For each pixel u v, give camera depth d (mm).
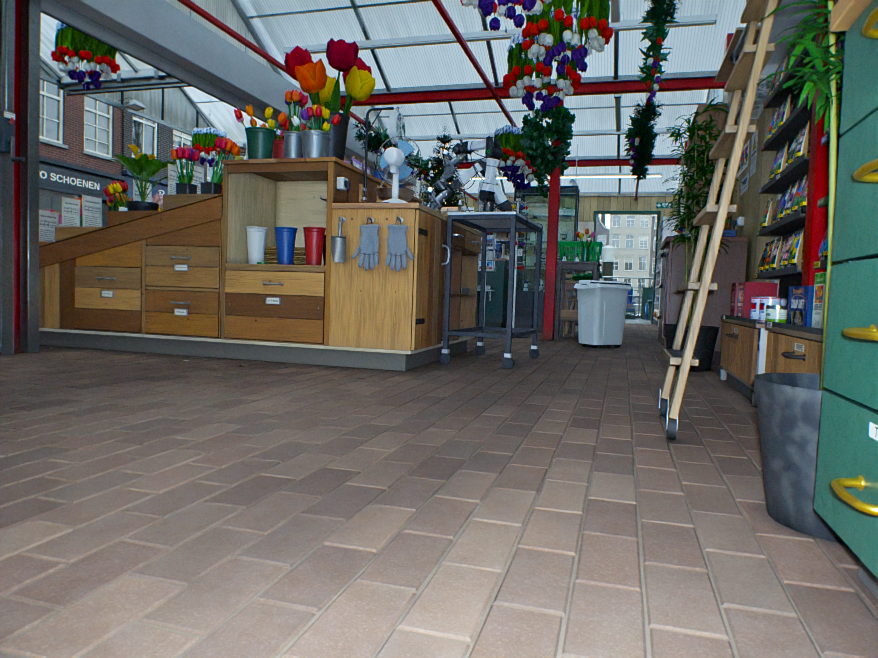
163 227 3746
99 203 4322
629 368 3982
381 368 3474
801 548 1108
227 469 1471
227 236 3652
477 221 4093
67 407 2131
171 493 1289
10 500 1206
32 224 3632
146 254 3787
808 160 2602
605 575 977
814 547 1115
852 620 856
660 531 1172
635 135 6765
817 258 2433
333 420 2078
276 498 1281
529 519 1216
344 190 3582
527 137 6175
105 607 823
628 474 1551
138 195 4116
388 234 3363
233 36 4696
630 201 11796
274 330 3574
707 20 4792
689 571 1001
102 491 1282
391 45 5491
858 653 773
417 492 1355
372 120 8779
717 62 5413
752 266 4298
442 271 3803
